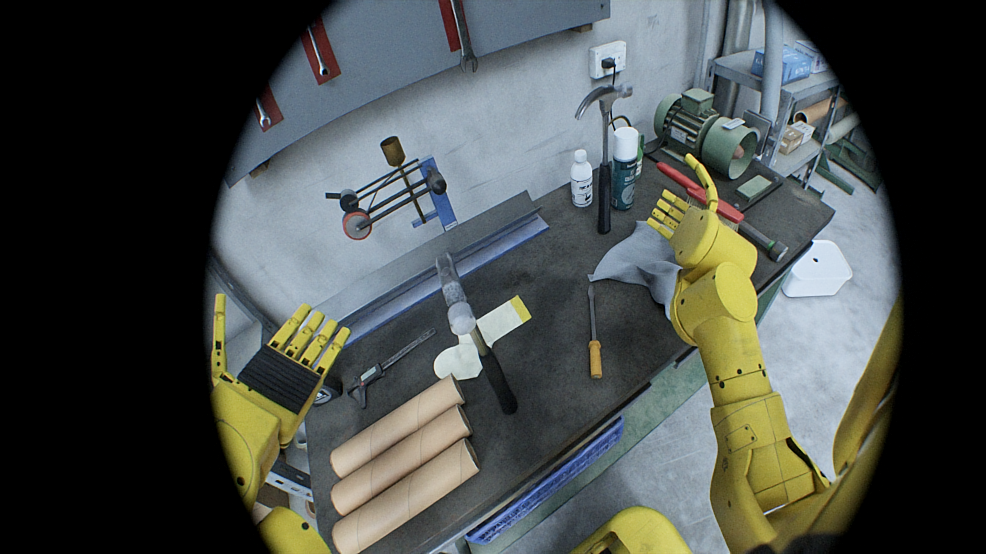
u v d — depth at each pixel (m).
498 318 0.712
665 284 0.657
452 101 0.766
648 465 1.285
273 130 0.511
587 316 0.690
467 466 0.494
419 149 0.791
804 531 0.085
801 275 1.537
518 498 1.100
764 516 0.293
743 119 0.898
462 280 0.797
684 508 1.176
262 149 0.516
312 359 0.351
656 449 1.317
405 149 0.771
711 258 0.427
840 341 1.463
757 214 0.813
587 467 1.121
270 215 0.664
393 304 0.766
